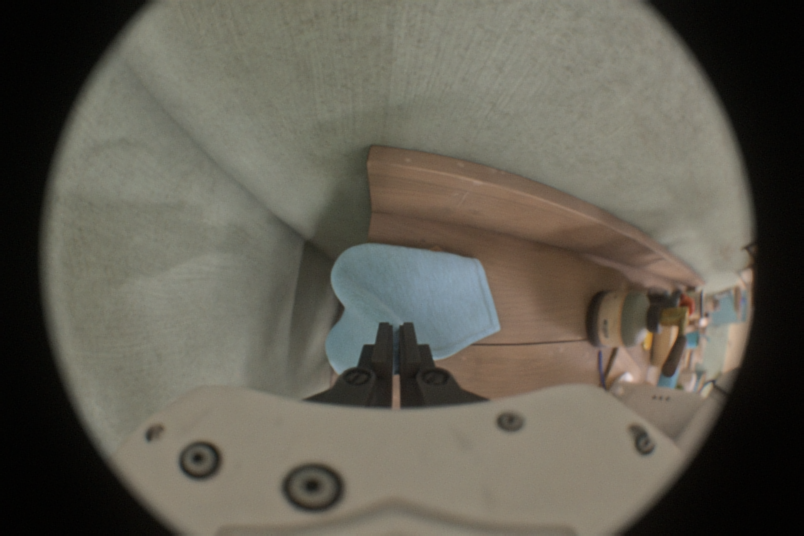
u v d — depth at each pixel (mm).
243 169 194
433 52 72
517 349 225
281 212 332
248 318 289
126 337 67
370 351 87
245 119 118
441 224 250
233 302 249
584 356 227
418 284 220
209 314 195
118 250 65
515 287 241
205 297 189
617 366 216
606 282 256
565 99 74
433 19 53
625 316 168
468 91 93
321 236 465
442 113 114
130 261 80
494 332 225
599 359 224
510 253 250
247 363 277
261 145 154
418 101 107
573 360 225
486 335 223
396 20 55
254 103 104
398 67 84
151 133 73
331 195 254
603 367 224
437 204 204
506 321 231
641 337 145
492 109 101
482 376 216
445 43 65
